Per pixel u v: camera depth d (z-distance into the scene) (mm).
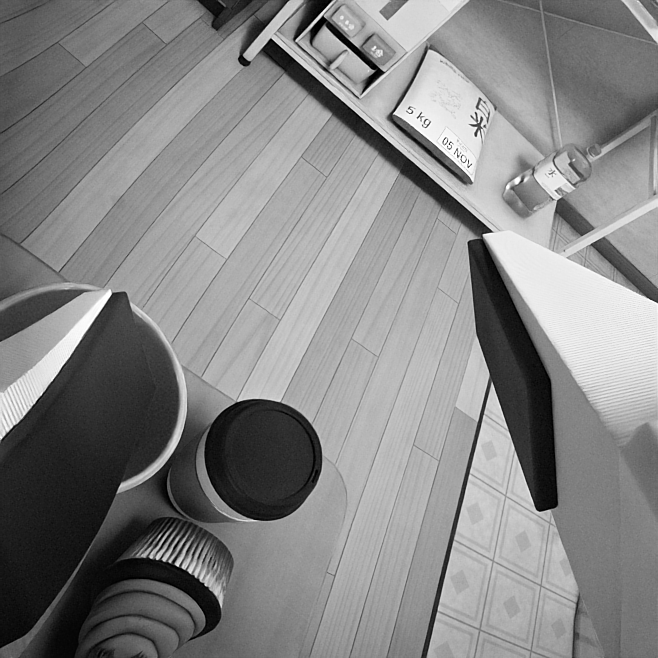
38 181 1018
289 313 1304
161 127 1268
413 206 1728
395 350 1461
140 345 73
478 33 1884
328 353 1329
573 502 51
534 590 1426
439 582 1260
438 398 1489
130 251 1112
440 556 1294
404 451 1354
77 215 1051
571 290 61
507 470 1544
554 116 2027
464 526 1375
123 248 1097
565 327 53
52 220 1010
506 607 1346
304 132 1561
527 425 55
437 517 1336
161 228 1174
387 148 1759
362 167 1654
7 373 50
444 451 1432
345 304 1418
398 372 1439
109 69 1223
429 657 1151
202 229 1241
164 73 1328
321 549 434
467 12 1848
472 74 1971
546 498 57
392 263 1577
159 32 1361
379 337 1445
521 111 2031
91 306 65
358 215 1567
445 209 1821
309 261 1399
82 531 52
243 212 1331
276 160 1458
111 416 61
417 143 1638
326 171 1556
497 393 72
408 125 1591
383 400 1375
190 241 1215
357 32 1413
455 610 1252
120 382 65
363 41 1446
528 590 1414
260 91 1515
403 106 1610
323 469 467
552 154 1749
